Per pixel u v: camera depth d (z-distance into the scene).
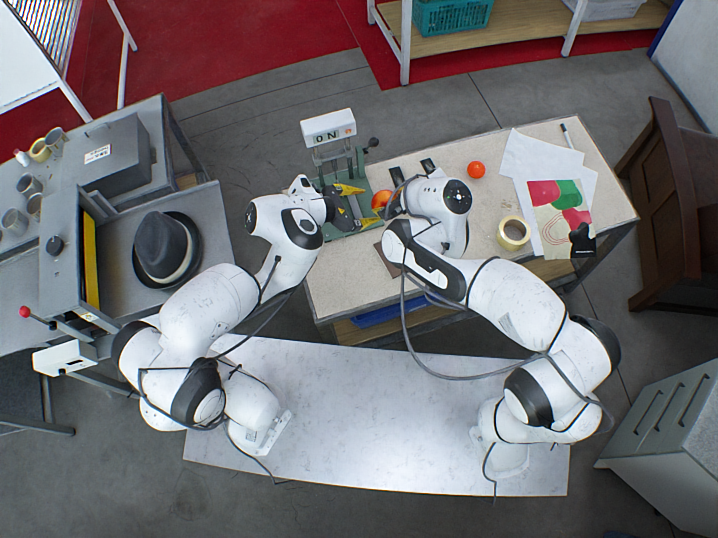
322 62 2.860
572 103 2.666
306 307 2.253
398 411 1.357
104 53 3.102
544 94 2.697
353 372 1.407
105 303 1.389
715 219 1.556
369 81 2.774
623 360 2.068
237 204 2.486
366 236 1.530
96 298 1.329
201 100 2.798
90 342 1.483
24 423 1.663
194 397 0.700
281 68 2.860
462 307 0.819
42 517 1.879
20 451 2.009
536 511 1.840
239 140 2.650
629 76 2.765
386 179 1.608
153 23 3.186
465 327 2.179
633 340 2.101
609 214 1.523
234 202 2.492
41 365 1.333
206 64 2.927
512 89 2.716
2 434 1.848
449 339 2.162
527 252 1.484
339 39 2.939
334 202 1.135
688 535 1.712
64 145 1.603
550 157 1.616
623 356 2.075
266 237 0.979
